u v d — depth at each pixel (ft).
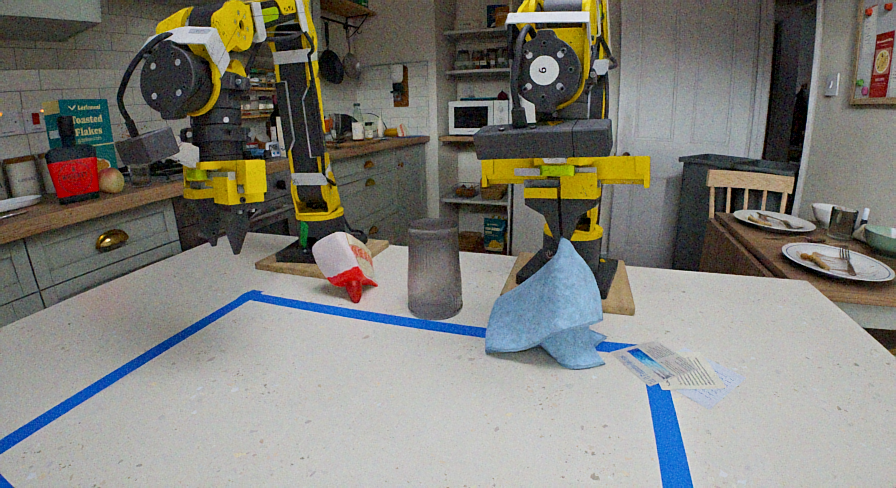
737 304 1.845
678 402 1.216
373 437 1.136
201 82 1.111
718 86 7.121
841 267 2.525
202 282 2.254
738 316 1.729
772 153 10.335
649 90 7.556
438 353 1.571
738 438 1.030
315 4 6.656
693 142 7.568
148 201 3.427
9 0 2.544
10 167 3.243
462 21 9.384
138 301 1.988
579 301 1.404
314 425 1.178
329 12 8.665
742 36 6.659
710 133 7.436
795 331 1.555
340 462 1.039
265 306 1.963
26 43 3.379
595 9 1.289
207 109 1.221
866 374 1.207
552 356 1.490
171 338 1.635
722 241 3.796
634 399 1.253
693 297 1.951
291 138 2.207
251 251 2.799
